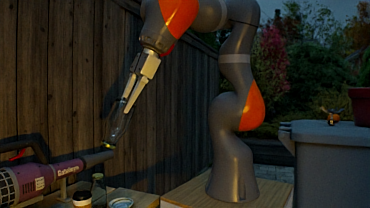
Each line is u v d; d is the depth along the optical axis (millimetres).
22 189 714
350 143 985
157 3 608
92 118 1273
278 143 3510
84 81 1213
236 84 922
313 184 1082
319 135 1037
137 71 621
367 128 1066
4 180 678
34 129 951
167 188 2181
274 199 918
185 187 1045
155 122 1947
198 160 3029
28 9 907
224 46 937
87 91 1235
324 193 1065
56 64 1048
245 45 908
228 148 934
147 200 963
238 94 920
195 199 923
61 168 890
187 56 2591
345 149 1016
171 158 2251
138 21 1674
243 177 916
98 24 1294
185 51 2531
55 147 1051
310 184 1088
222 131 951
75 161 965
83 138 1213
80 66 1185
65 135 1104
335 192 1045
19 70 884
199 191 1002
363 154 987
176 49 2305
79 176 1187
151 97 1877
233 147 936
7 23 831
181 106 2459
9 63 845
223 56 934
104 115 1340
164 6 602
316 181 1076
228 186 909
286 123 1416
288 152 3420
